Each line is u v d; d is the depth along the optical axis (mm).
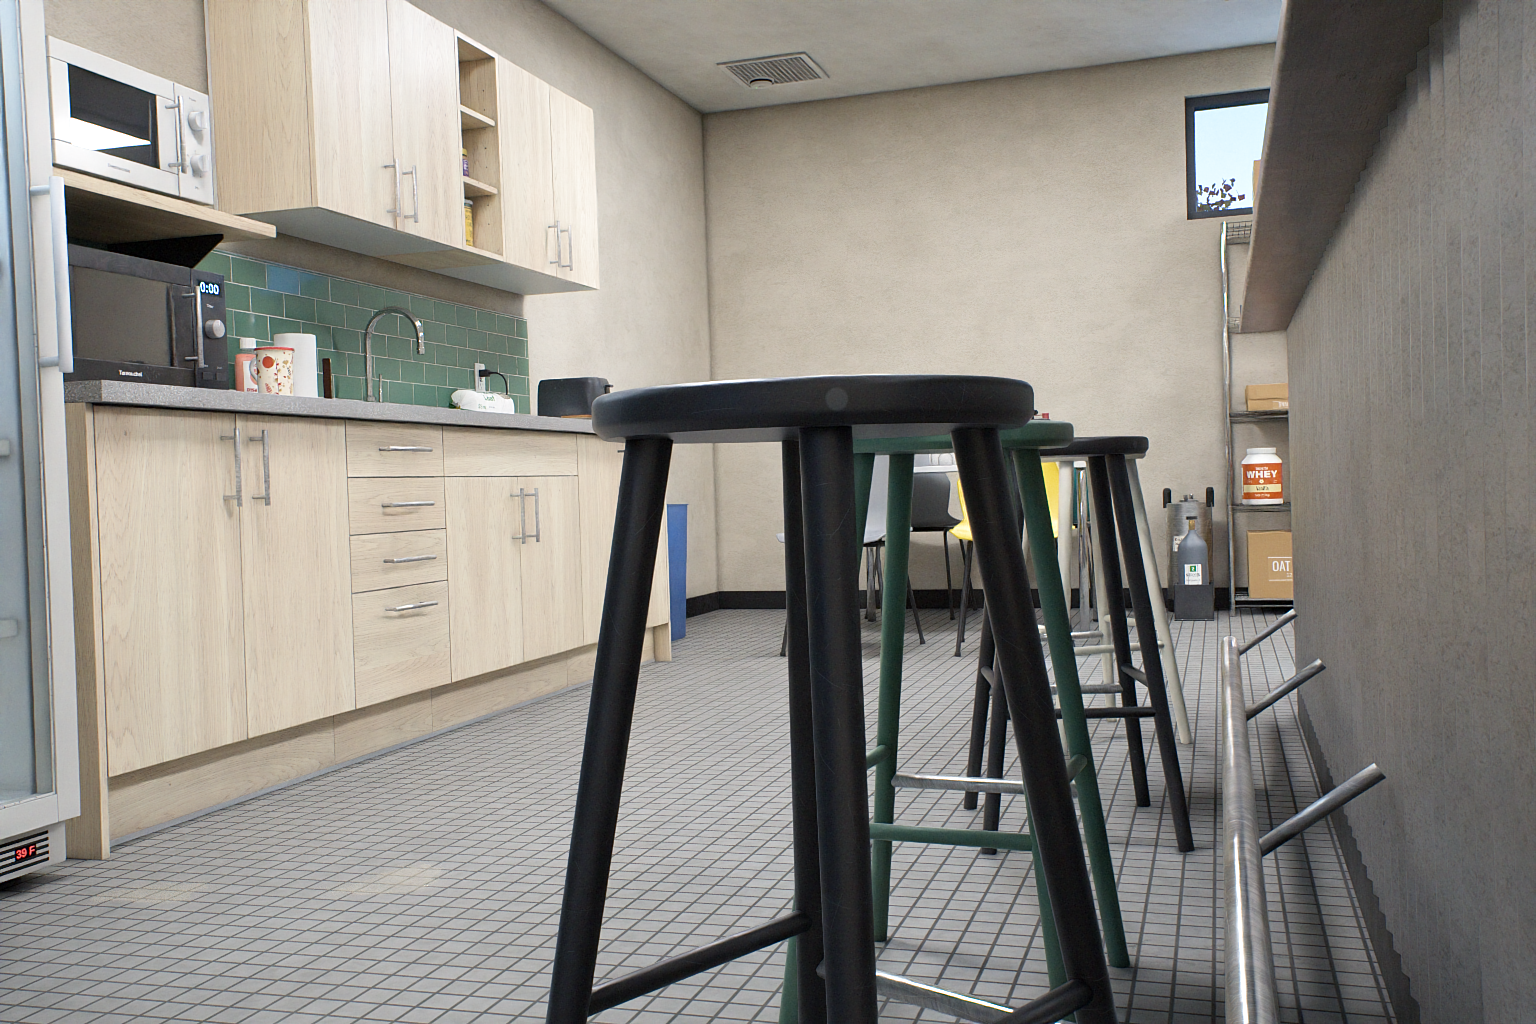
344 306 4433
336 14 3896
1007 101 7122
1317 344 2664
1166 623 3486
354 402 3425
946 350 7252
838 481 901
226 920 2271
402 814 2973
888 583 1953
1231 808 1884
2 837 2405
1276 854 2455
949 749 3483
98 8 3519
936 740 3608
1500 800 999
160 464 2855
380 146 4079
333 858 2632
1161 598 3490
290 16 3794
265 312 4068
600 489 4861
